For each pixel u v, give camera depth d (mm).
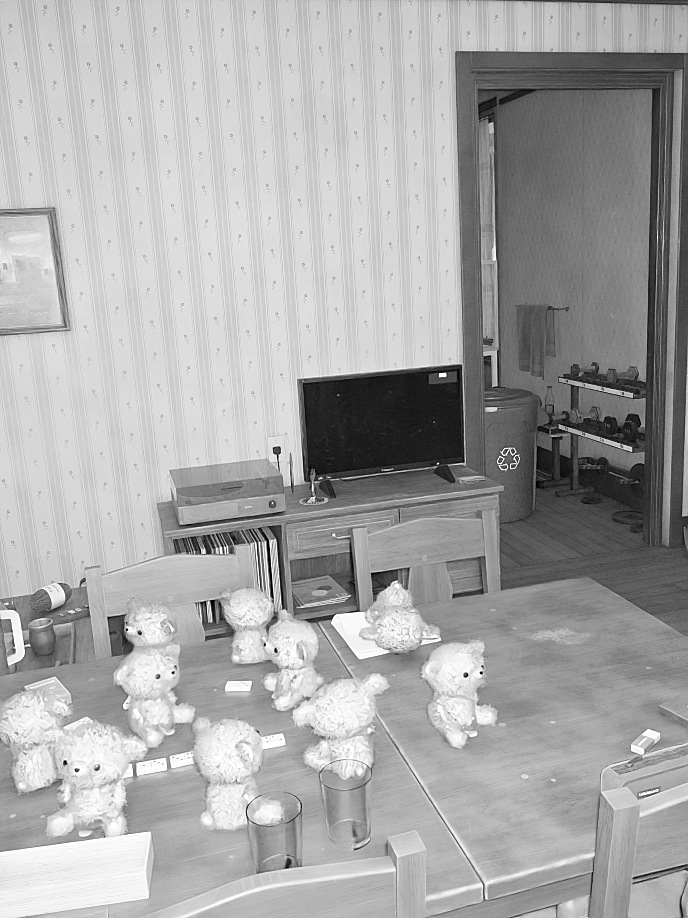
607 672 1638
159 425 3628
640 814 995
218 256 3554
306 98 3524
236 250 3570
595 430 5086
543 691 1582
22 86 3230
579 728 1452
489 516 2137
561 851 1157
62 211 3355
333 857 1172
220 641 1877
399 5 3552
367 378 3580
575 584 2079
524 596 2025
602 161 5103
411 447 3698
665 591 3923
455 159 3750
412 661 1730
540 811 1243
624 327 5084
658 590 3939
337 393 3557
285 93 3497
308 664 1568
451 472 3733
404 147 3677
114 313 3486
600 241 5220
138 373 3560
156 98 3367
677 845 1026
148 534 3709
